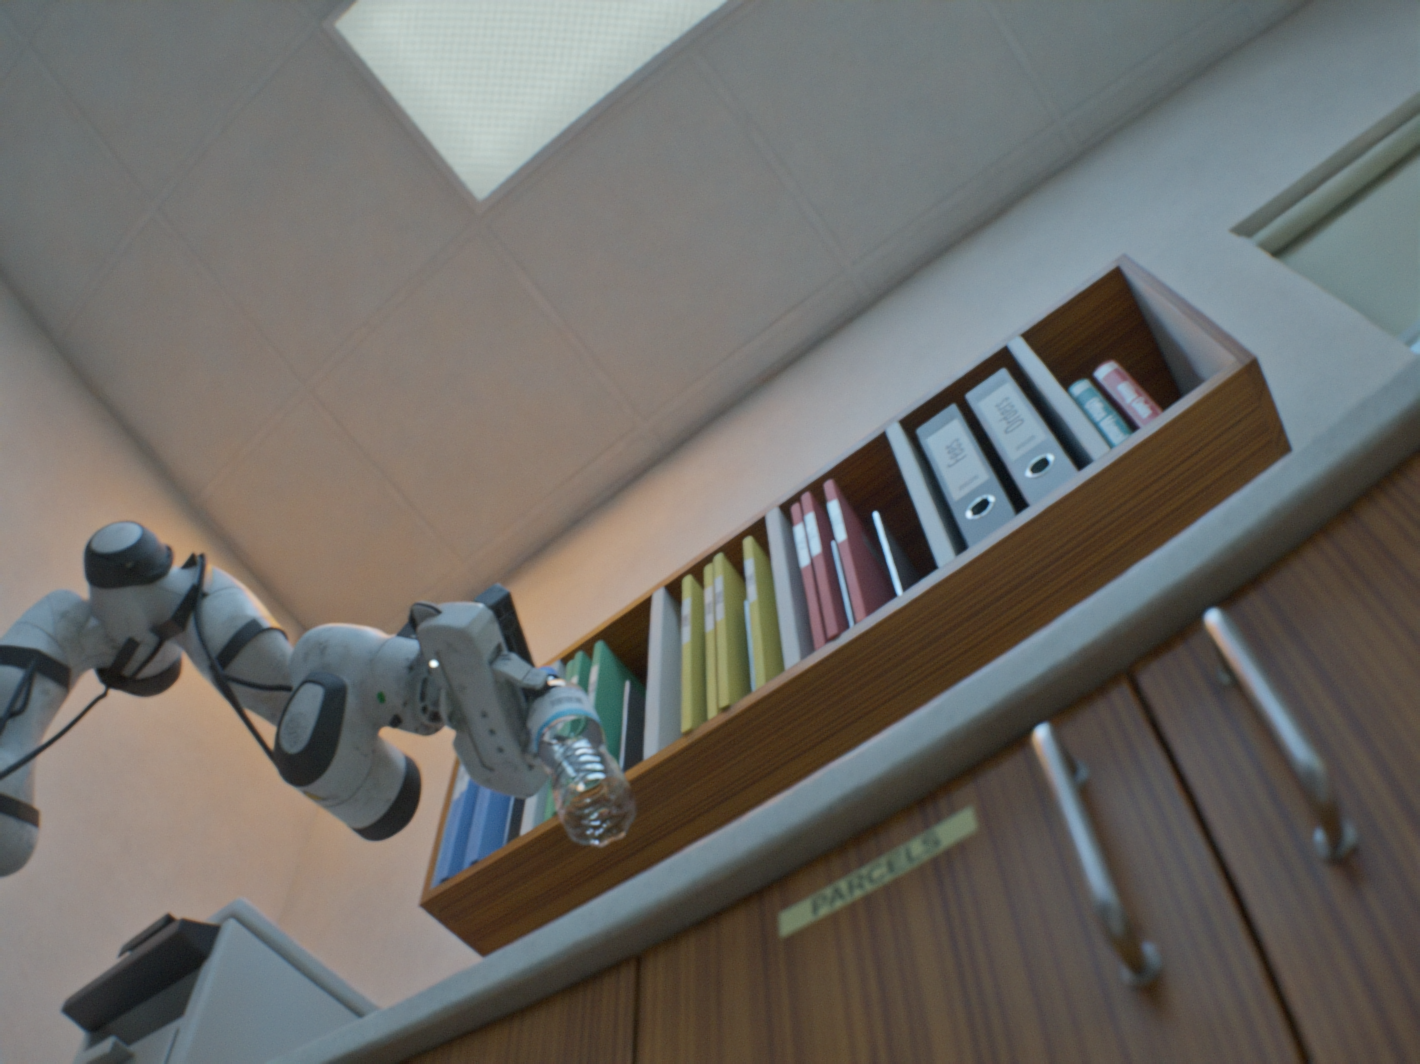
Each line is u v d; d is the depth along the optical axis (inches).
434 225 88.43
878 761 18.49
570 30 80.06
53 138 82.00
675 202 87.75
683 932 19.82
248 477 100.12
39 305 90.25
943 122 83.88
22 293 89.45
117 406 96.00
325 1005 43.63
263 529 102.99
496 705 35.59
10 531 76.91
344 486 100.70
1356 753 12.30
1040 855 15.40
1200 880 12.95
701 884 19.45
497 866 45.94
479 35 80.04
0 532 75.75
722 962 18.48
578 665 54.20
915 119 83.85
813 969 16.90
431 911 47.58
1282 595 15.30
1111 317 47.33
